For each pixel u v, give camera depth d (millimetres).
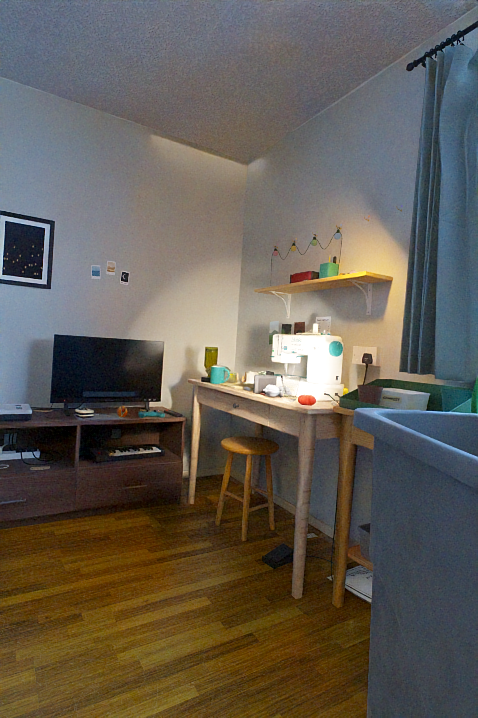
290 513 2398
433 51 1603
